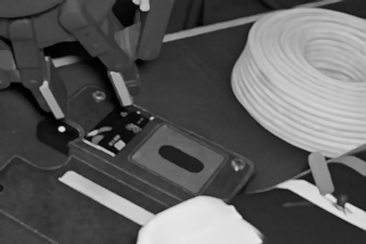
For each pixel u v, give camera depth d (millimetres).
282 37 643
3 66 415
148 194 519
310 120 576
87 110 581
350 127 569
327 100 574
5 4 329
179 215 352
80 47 1985
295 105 579
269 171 574
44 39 391
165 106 622
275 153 594
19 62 394
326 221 393
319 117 573
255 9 2330
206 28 747
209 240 359
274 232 376
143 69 661
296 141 587
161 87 643
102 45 391
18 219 484
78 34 382
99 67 652
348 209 401
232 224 371
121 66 413
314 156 408
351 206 407
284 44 634
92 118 574
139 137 559
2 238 471
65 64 654
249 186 555
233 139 600
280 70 599
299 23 669
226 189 532
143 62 670
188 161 549
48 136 551
